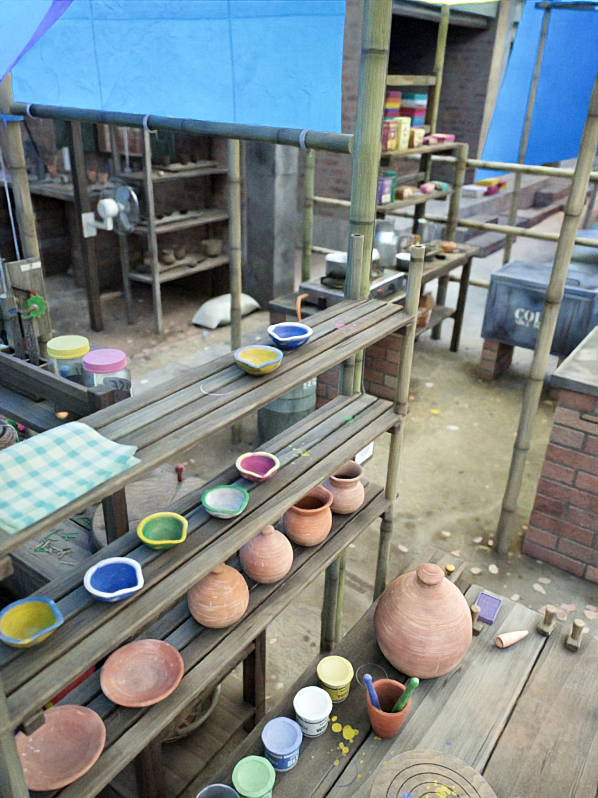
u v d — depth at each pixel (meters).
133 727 0.944
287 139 1.457
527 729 1.198
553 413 4.032
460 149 4.465
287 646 2.338
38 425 1.255
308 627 2.417
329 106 1.388
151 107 1.677
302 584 1.215
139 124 1.707
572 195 2.152
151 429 0.834
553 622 1.410
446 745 1.164
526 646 1.371
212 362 1.029
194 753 1.817
